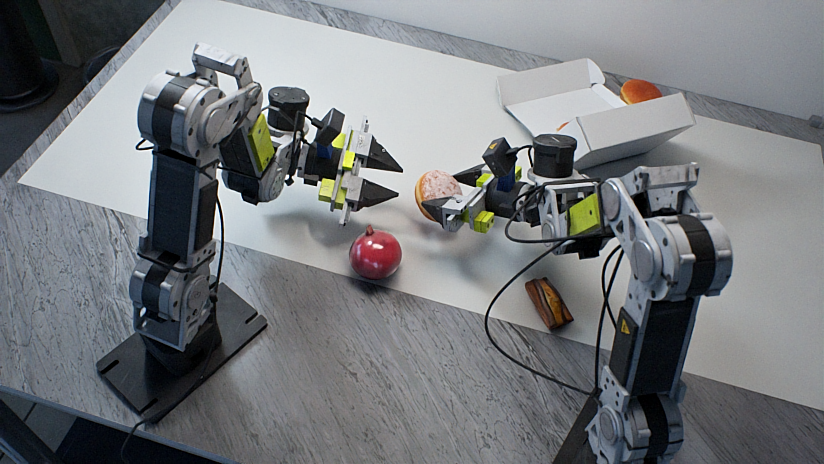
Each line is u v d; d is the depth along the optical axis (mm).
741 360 1004
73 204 1090
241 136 842
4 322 948
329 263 1056
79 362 919
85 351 930
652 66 1384
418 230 1112
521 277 1069
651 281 647
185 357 883
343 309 1006
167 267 795
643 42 1349
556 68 1354
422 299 1028
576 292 1059
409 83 1348
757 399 966
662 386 741
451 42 1447
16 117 2450
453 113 1302
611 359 749
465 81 1366
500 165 936
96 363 909
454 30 1452
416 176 1189
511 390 945
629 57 1383
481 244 1104
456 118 1293
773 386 981
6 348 924
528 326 1012
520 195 913
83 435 1516
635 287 691
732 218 1186
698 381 977
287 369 938
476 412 920
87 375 909
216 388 912
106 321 962
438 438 893
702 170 1257
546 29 1388
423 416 910
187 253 802
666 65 1373
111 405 885
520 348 988
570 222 822
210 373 916
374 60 1386
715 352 1010
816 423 950
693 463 899
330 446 874
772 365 1003
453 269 1068
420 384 939
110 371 904
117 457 1491
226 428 878
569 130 1113
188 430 873
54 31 2528
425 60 1399
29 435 1293
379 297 1024
